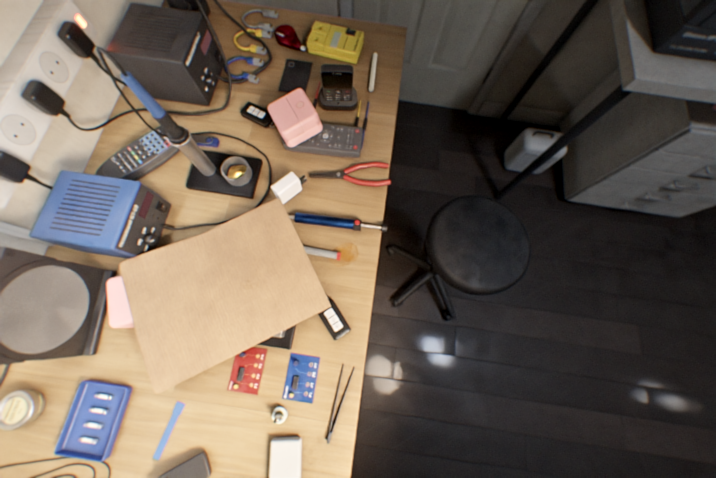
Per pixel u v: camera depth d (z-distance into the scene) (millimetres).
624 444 1195
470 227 840
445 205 865
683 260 1433
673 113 981
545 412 1219
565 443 1189
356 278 484
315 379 437
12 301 336
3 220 419
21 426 392
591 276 1394
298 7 1231
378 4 1177
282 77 593
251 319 417
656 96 1050
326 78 471
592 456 1179
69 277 404
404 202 1471
